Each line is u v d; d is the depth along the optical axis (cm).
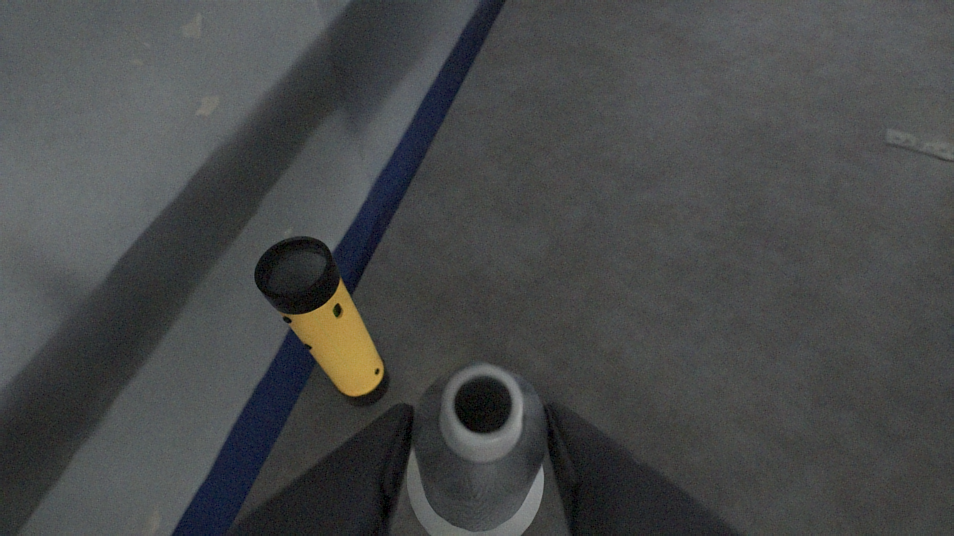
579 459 10.2
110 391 49.5
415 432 11.9
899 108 51.1
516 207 45.9
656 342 37.0
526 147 50.7
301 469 32.9
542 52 61.0
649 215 44.4
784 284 39.3
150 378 54.1
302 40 66.9
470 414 13.4
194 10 49.3
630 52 59.9
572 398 34.8
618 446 10.7
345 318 26.0
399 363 37.1
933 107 50.9
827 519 29.5
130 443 53.4
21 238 38.6
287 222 72.7
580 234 43.5
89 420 47.9
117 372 49.8
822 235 42.0
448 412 10.0
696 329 37.4
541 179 47.8
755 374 35.1
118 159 44.9
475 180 48.3
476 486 10.9
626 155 49.2
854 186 45.1
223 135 56.7
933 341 35.8
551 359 36.6
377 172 98.9
